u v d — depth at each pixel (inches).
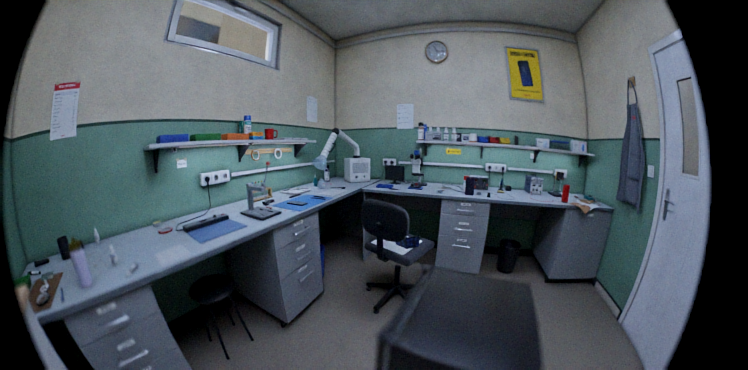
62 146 12.58
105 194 24.87
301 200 64.92
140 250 24.58
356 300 64.83
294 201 62.20
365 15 82.13
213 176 52.94
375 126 105.55
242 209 54.28
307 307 60.63
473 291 25.97
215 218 42.10
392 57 95.69
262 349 42.05
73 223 15.94
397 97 98.21
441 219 72.54
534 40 62.45
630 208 28.45
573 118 60.38
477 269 68.28
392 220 51.44
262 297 52.36
